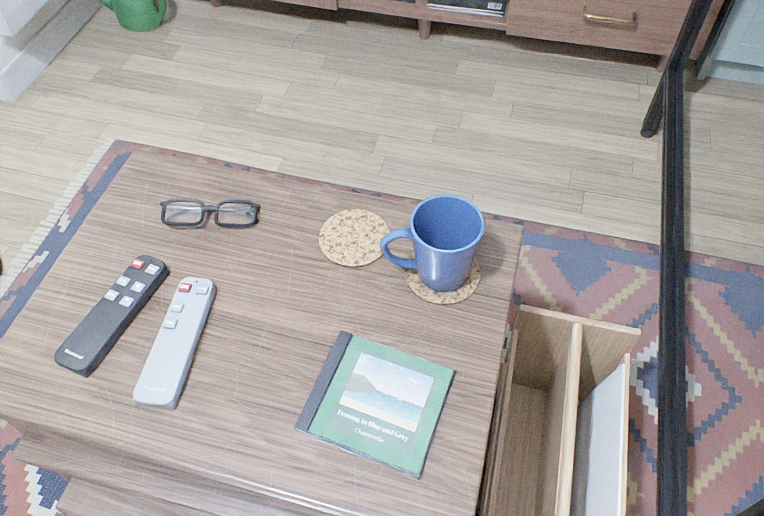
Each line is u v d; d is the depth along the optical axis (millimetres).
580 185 1572
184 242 868
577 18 1675
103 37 1973
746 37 1641
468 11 1798
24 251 1498
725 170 1587
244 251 856
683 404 1014
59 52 1935
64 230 1526
